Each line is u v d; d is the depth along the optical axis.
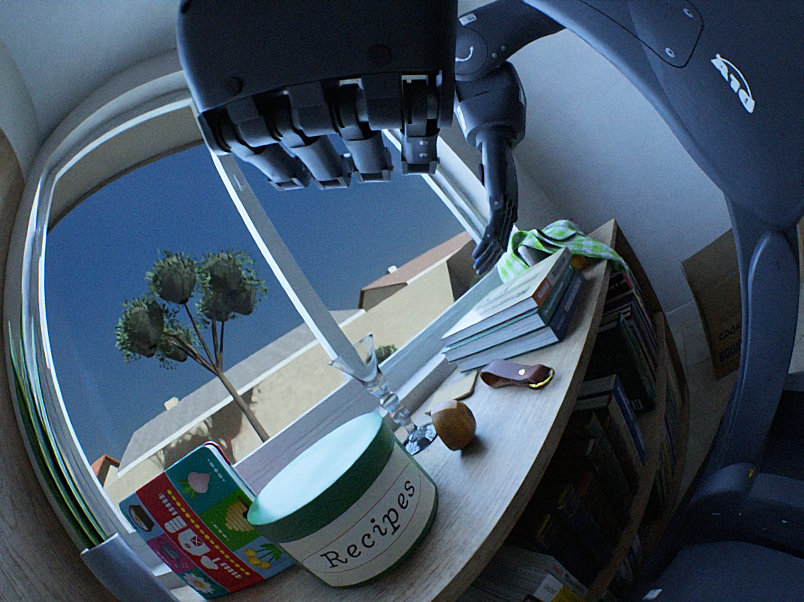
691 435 0.494
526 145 1.197
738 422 0.084
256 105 0.057
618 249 0.690
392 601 0.108
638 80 0.068
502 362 0.332
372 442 0.188
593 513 0.221
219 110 0.063
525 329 0.347
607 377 0.368
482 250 0.299
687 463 0.425
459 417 0.248
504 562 0.210
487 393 0.342
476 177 0.945
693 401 0.590
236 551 0.171
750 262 0.069
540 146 1.151
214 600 0.114
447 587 0.107
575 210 1.188
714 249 0.607
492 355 0.420
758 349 0.065
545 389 0.254
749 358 0.076
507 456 0.201
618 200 1.009
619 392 0.335
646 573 0.115
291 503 0.153
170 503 0.163
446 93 0.059
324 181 0.114
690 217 0.764
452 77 0.055
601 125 0.893
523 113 0.278
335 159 0.098
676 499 0.348
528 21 0.184
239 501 0.196
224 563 0.158
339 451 0.210
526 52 0.915
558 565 0.172
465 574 0.115
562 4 0.064
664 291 1.000
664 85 0.057
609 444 0.283
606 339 0.445
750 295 0.071
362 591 0.127
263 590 0.149
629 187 0.941
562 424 0.204
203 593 0.117
